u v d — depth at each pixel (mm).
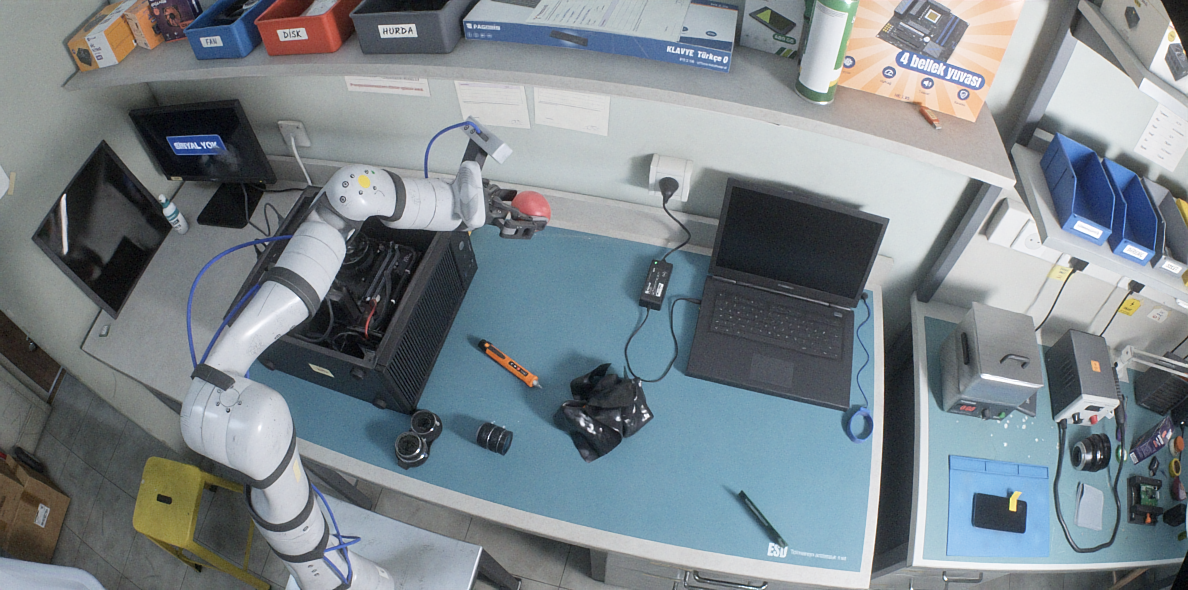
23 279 986
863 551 914
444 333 1187
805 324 1154
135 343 1216
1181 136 593
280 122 1318
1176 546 734
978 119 695
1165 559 729
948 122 686
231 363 531
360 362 963
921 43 623
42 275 1054
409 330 1025
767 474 1012
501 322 1214
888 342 1431
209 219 1421
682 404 1099
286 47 813
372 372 964
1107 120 681
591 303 1231
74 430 1961
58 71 945
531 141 1207
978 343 924
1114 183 630
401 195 719
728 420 1076
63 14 888
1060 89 693
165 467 1427
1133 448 896
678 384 1122
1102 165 667
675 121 1067
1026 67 698
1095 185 667
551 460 1049
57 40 903
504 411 1105
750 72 734
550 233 1338
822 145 1006
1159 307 892
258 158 1263
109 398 1363
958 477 955
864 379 1104
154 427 1580
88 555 1640
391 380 984
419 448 1023
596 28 736
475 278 1277
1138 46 415
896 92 700
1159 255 598
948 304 1184
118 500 1794
